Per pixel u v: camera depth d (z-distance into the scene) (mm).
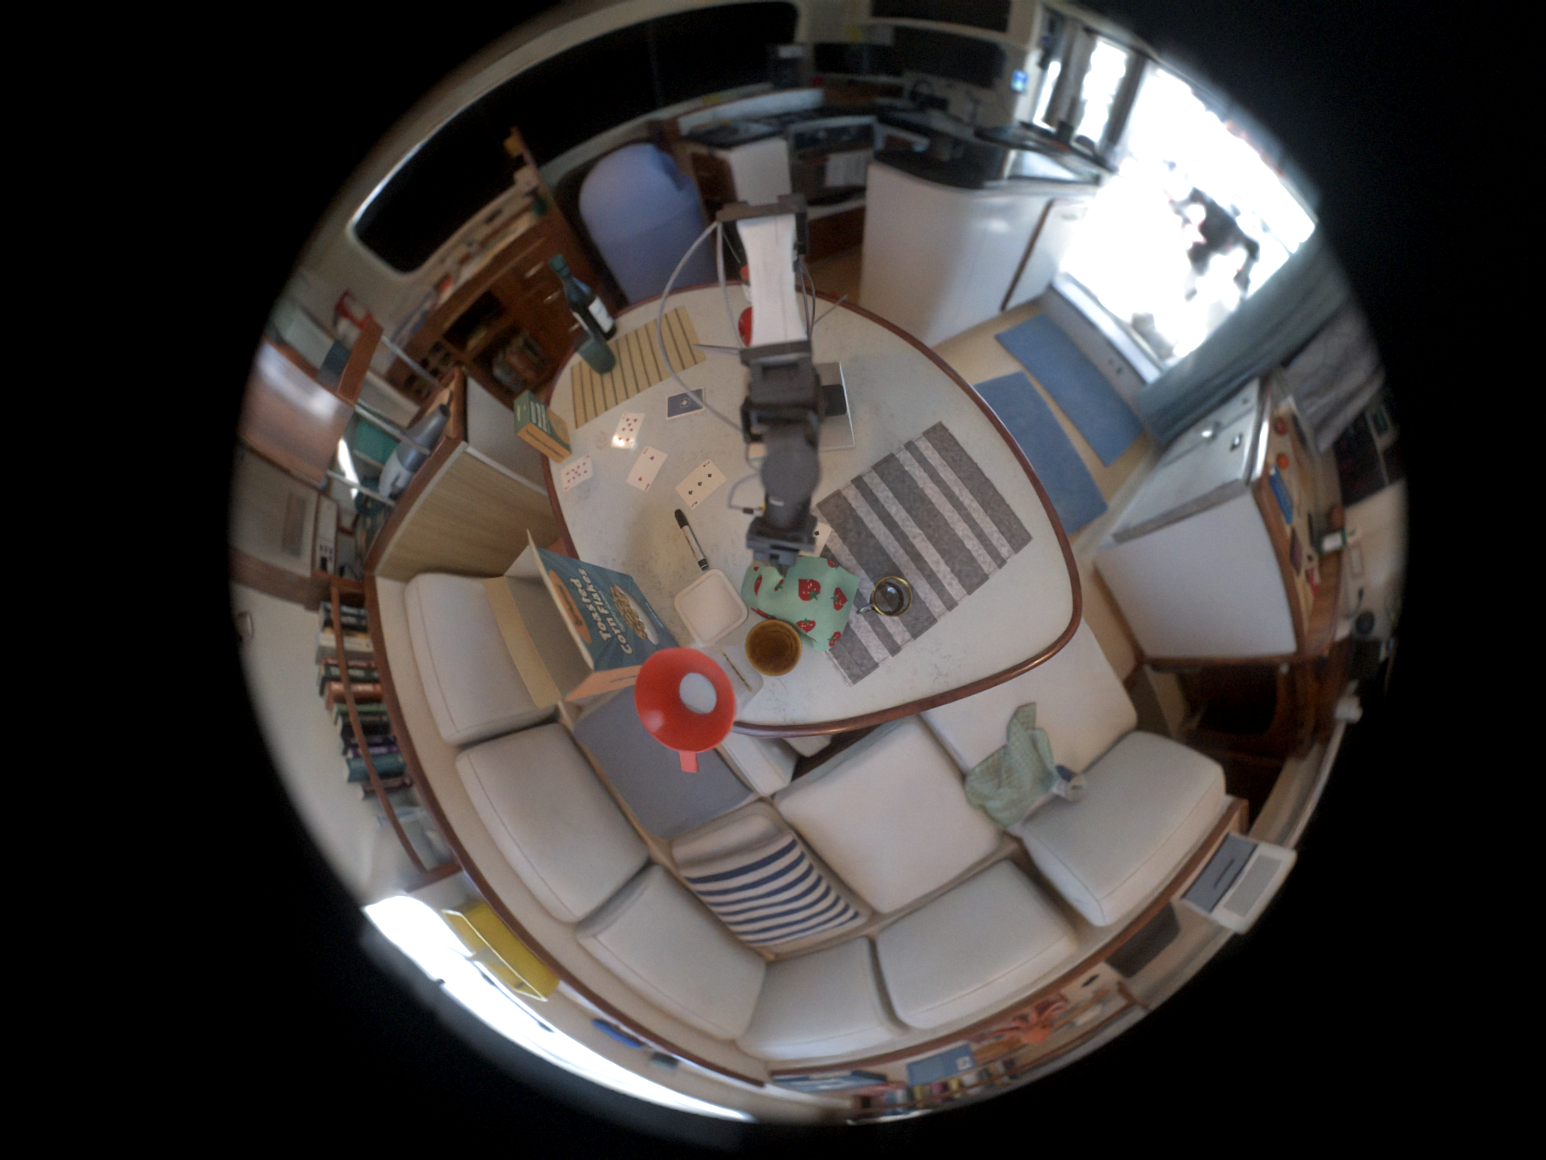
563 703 854
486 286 898
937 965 394
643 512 672
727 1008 315
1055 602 601
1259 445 465
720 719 394
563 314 1335
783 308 332
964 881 673
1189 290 1054
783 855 653
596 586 480
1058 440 1438
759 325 339
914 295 1199
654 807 741
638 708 380
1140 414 1478
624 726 801
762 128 876
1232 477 508
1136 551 971
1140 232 2083
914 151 752
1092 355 1565
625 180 704
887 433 694
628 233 898
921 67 655
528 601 384
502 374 1359
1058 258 1251
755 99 882
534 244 918
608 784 785
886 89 989
